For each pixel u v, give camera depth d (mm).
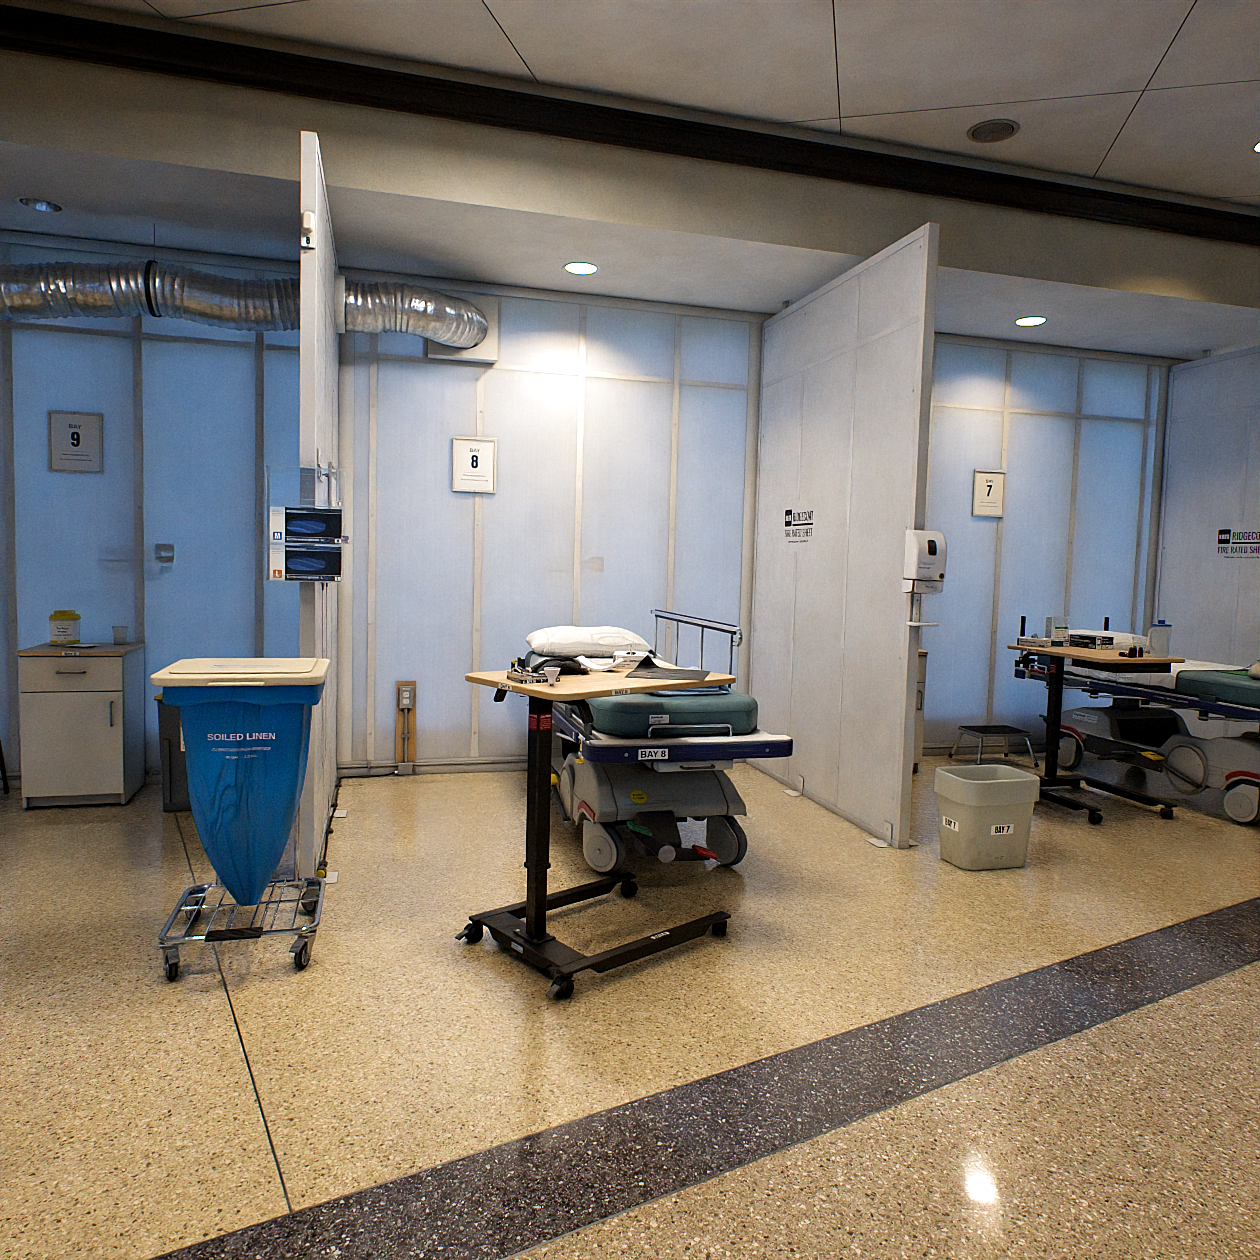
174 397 4726
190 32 3614
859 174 4414
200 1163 1854
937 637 6074
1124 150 4468
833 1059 2312
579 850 3916
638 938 3020
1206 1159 1956
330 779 4486
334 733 4853
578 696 2548
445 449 5117
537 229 4251
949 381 5957
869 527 4330
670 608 5545
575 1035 2393
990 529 6124
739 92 4021
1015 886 3621
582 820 3773
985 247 4670
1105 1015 2583
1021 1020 2540
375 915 3150
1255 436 5785
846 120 4246
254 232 4397
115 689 4323
